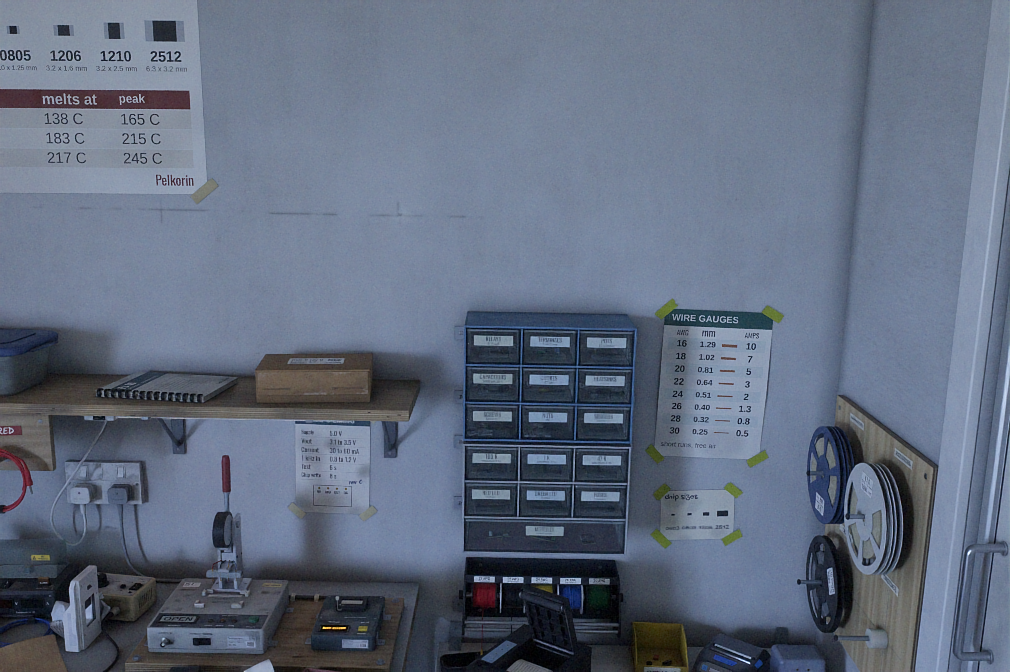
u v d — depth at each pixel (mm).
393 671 1612
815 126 1770
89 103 1764
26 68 1752
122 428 1892
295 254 1821
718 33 1737
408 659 1993
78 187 1796
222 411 1656
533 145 1779
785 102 1762
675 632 1936
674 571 1951
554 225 1809
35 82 1757
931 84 1482
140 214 1806
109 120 1771
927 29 1500
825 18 1732
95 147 1781
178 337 1854
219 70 1753
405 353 1860
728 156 1782
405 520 1930
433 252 1820
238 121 1771
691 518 1926
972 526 1345
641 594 1962
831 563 1739
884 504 1466
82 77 1755
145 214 1806
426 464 1906
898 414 1583
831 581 1736
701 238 1813
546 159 1784
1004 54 1231
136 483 1897
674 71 1751
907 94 1571
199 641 1616
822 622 1810
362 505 1922
